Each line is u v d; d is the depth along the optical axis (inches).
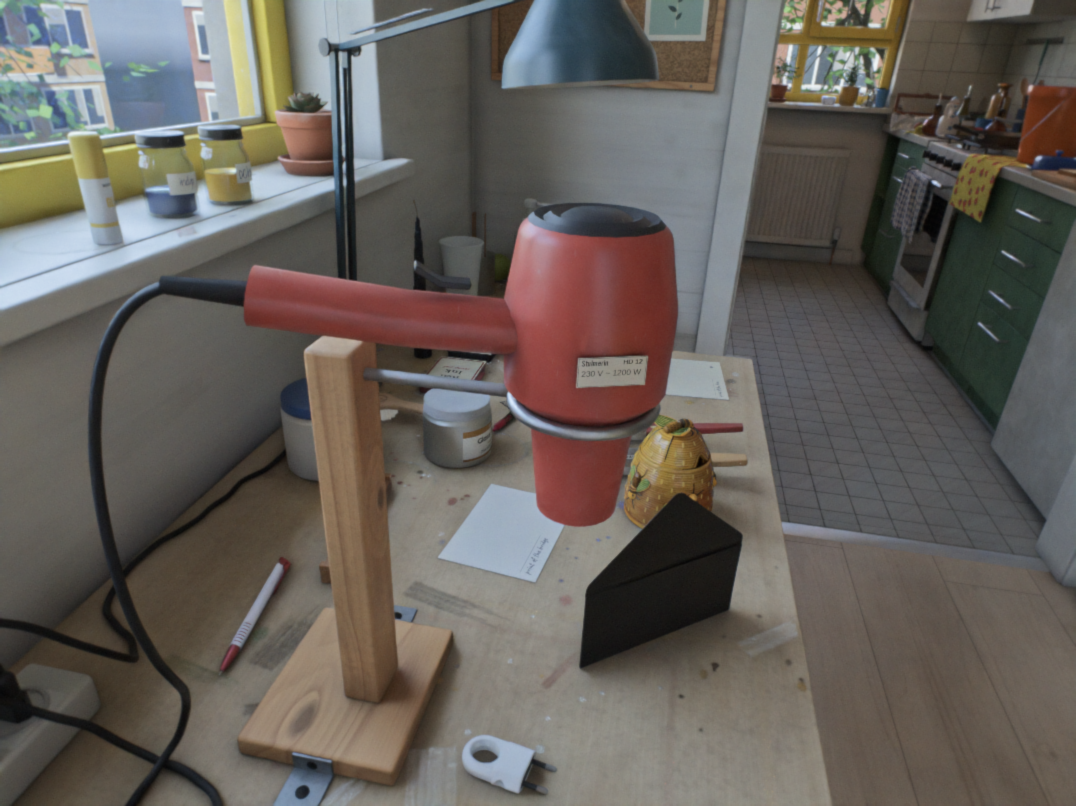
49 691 20.38
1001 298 103.40
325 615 24.52
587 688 23.04
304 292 13.58
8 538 23.00
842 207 185.04
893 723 58.57
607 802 19.57
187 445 31.35
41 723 19.51
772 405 111.68
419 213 55.99
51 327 23.63
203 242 27.99
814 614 69.75
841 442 101.57
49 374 23.78
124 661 21.77
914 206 135.80
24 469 23.27
